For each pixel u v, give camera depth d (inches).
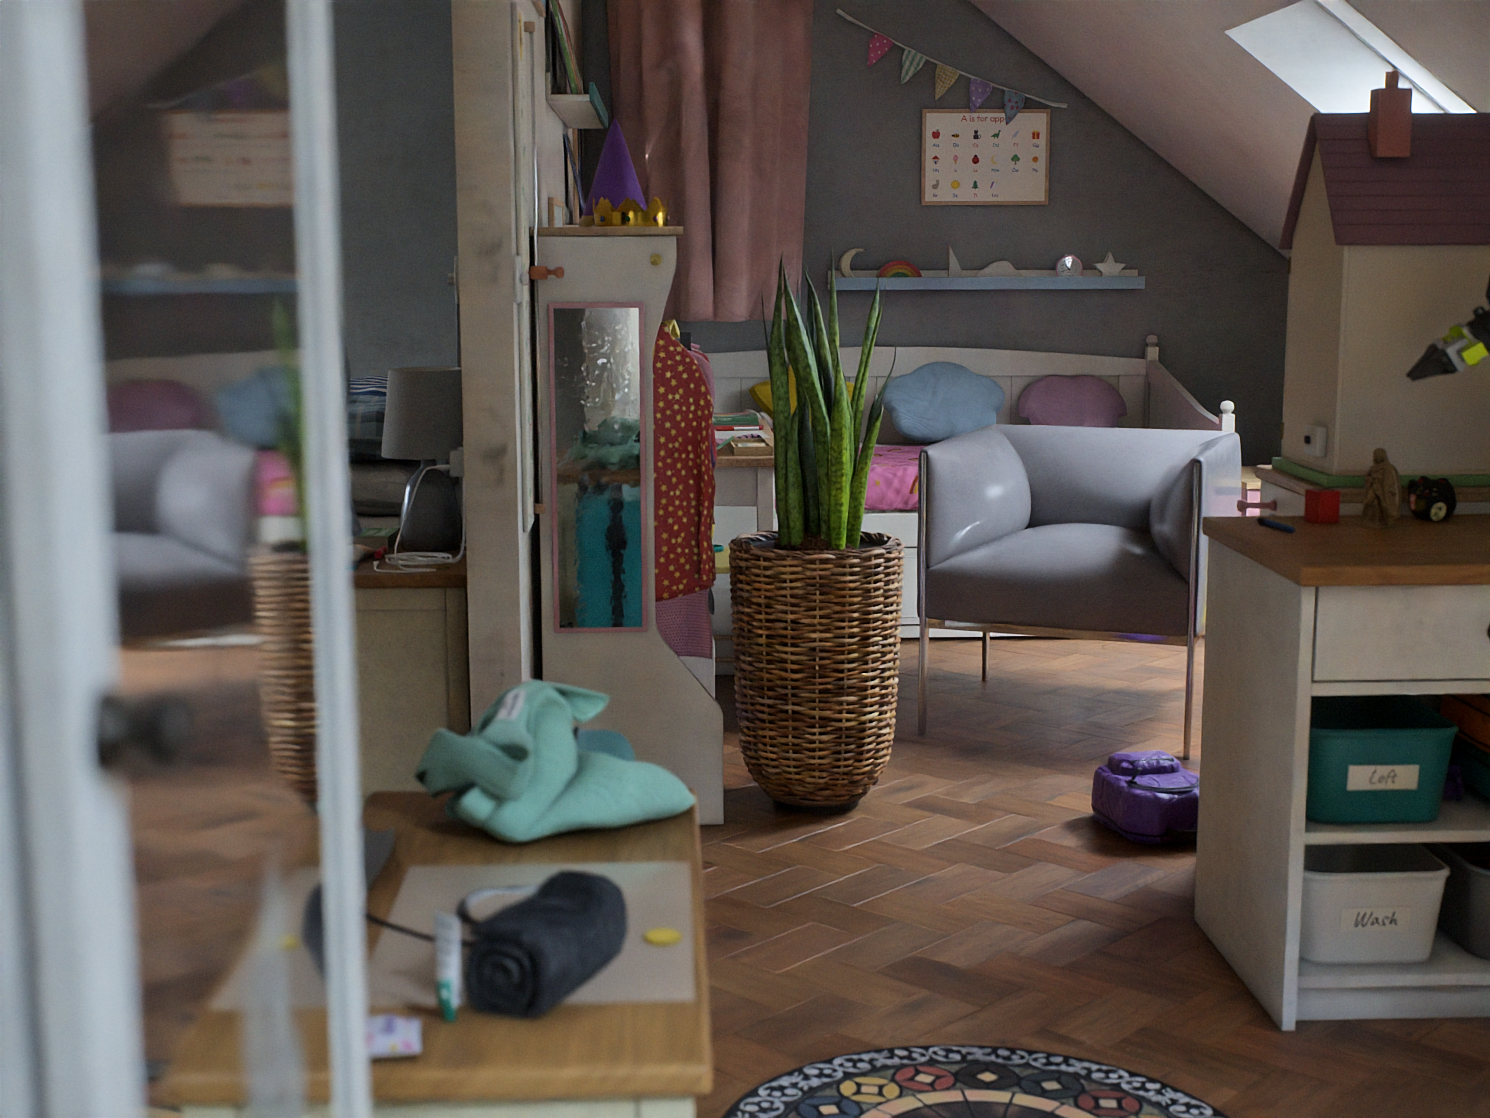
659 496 155.93
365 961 68.25
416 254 259.58
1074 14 225.18
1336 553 114.26
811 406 154.99
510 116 137.60
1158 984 123.26
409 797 88.71
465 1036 61.70
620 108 236.97
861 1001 120.63
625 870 78.10
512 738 80.64
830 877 144.48
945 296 263.31
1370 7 157.70
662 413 154.89
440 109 256.55
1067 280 259.01
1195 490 173.06
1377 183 131.45
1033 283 258.90
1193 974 124.93
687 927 71.50
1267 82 196.40
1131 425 265.37
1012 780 170.70
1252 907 121.42
